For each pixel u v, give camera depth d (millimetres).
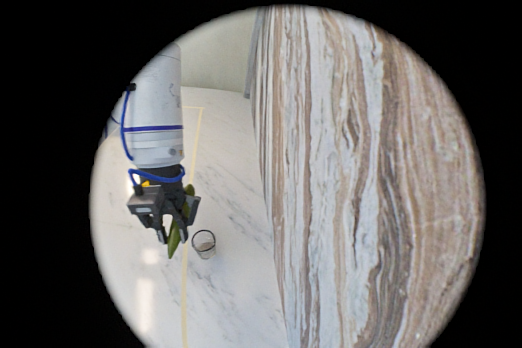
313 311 310
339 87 226
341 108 225
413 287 135
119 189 544
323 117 269
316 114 290
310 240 320
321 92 271
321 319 282
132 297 395
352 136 208
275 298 507
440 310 110
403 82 137
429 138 122
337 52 223
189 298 443
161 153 251
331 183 253
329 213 259
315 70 286
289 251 428
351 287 213
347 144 218
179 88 251
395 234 155
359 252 201
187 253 506
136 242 475
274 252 564
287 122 428
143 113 216
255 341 430
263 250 580
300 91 349
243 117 983
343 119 223
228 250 548
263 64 708
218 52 1050
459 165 102
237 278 509
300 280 366
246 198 677
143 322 372
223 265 519
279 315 484
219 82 1223
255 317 464
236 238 577
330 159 255
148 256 466
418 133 130
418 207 134
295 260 392
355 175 206
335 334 243
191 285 462
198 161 713
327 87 254
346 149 220
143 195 235
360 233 199
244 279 513
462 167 100
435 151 118
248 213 643
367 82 178
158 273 452
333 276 251
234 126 912
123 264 430
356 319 202
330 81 246
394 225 156
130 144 231
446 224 112
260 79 768
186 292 449
